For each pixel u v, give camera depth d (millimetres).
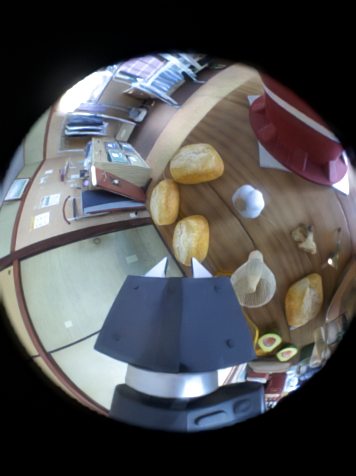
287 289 131
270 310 157
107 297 694
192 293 91
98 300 633
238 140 124
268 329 160
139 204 1180
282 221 124
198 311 74
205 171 155
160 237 1398
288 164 78
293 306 97
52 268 463
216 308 75
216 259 226
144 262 1083
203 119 139
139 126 1163
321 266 77
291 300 104
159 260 1208
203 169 154
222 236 204
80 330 401
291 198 103
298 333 96
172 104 678
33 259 329
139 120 1030
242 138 117
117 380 288
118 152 1021
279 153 80
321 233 74
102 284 722
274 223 134
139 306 77
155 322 66
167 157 1027
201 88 372
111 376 292
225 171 163
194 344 51
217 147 154
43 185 513
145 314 71
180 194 242
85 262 707
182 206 248
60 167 761
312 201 76
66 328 327
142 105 907
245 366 854
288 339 114
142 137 1190
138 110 850
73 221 754
